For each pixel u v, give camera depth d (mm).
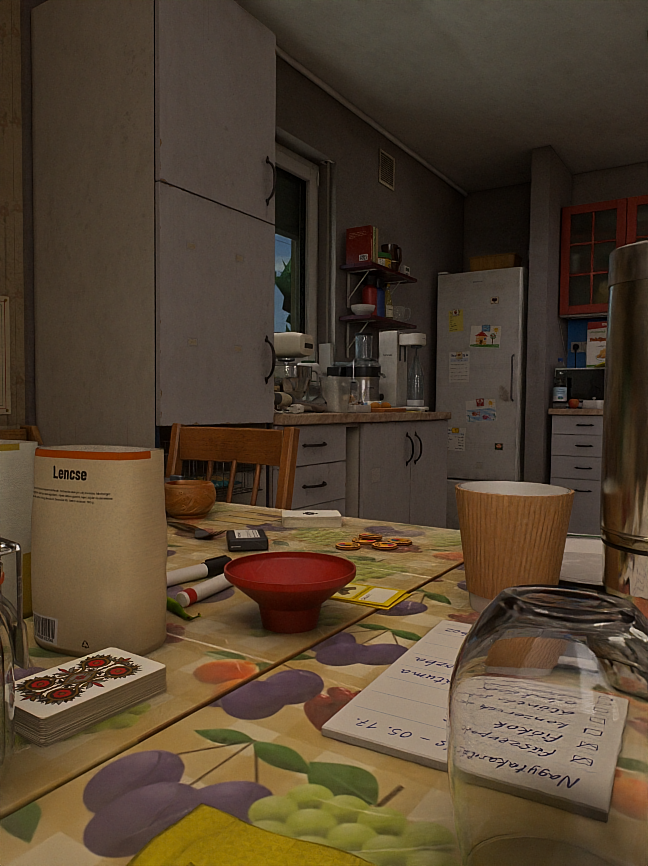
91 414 1933
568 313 4411
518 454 4339
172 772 326
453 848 273
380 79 3343
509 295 4309
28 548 552
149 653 480
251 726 373
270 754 344
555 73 3266
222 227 1960
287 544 857
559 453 4235
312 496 2403
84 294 1931
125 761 336
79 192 1927
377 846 273
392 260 3830
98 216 1885
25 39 2018
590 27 2867
